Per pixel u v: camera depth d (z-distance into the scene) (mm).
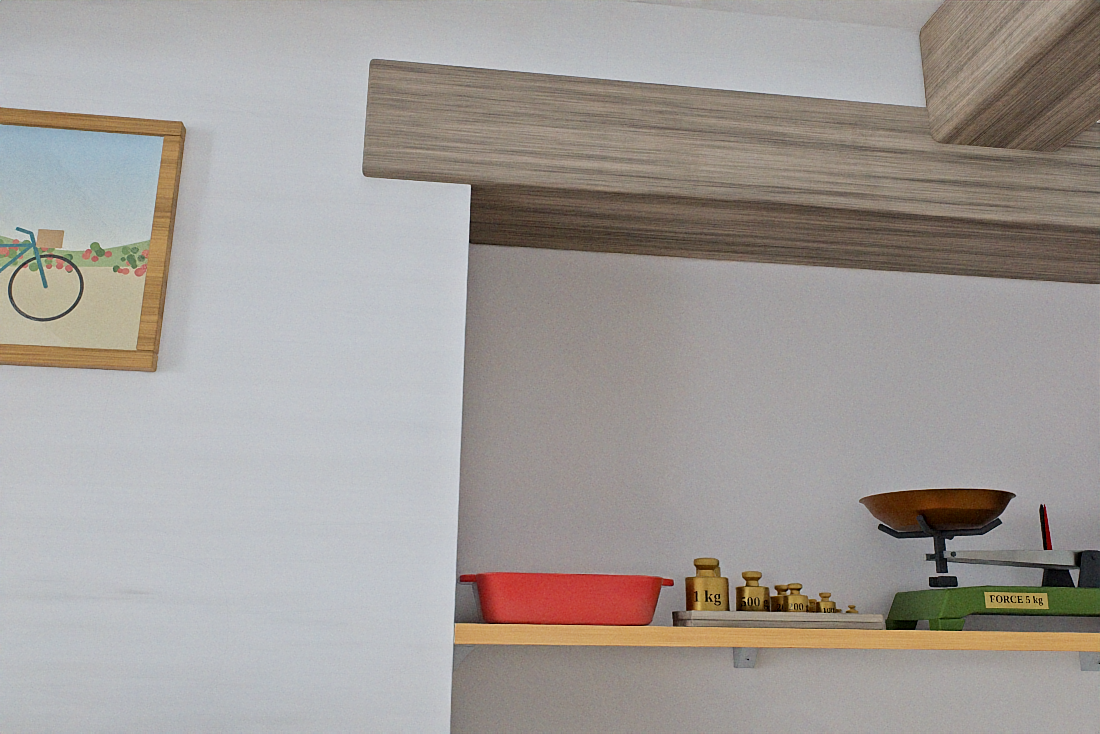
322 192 1063
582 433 1219
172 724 907
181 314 1007
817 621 1033
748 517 1220
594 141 1110
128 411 975
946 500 1085
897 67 1209
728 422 1249
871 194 1142
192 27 1092
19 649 905
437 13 1140
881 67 1206
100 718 900
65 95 1051
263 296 1024
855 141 1158
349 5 1127
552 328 1249
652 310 1274
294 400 1000
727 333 1280
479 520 1173
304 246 1044
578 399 1229
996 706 1201
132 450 965
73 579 927
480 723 1114
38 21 1069
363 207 1065
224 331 1009
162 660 920
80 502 946
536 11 1159
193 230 1032
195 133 1060
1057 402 1321
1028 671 1218
